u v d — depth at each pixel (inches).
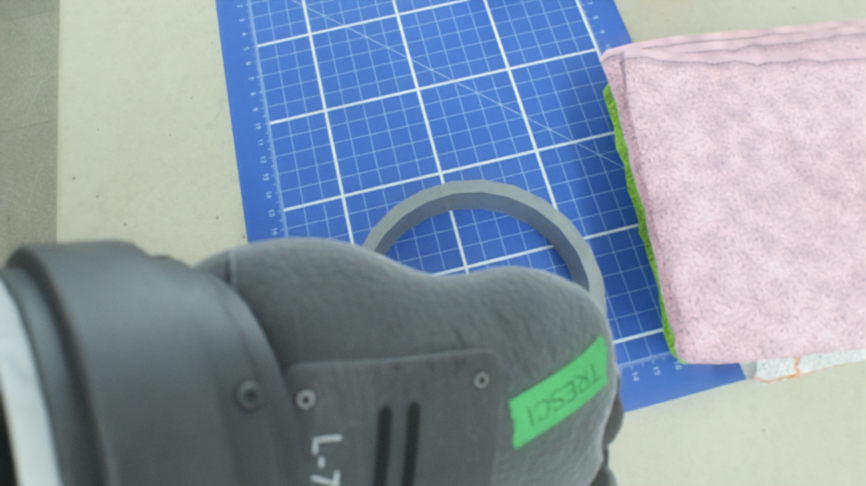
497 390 3.72
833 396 9.12
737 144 8.61
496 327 3.82
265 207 10.38
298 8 11.82
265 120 10.97
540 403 3.94
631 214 10.12
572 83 11.04
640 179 8.87
